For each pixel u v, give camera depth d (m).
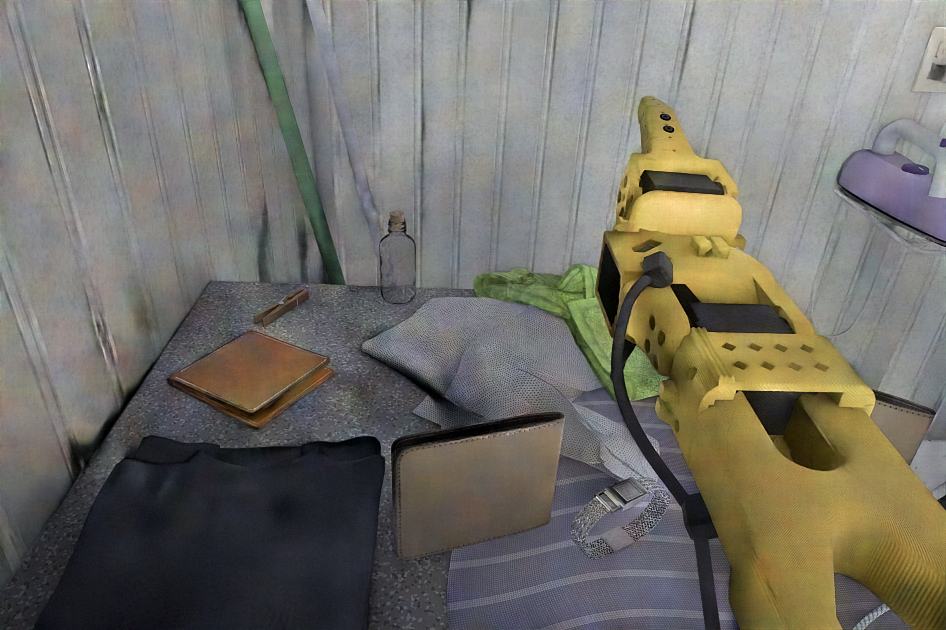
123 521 0.453
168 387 0.609
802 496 0.170
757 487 0.172
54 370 0.483
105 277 0.550
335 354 0.665
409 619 0.422
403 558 0.457
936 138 1.101
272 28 1.022
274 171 1.057
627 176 0.299
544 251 1.467
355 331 0.701
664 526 0.494
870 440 0.189
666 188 0.290
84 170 0.514
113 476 0.476
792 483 0.173
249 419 0.571
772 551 0.155
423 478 0.425
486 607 0.430
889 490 0.173
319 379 0.622
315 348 0.672
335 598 0.406
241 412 0.578
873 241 1.466
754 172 1.382
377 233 1.277
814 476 0.176
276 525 0.457
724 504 0.180
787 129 1.338
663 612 0.433
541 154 1.357
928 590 0.157
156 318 0.648
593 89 1.294
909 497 0.171
